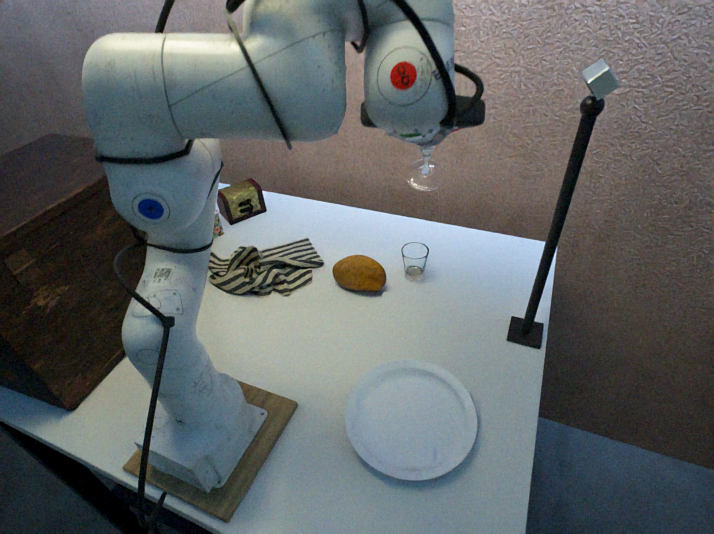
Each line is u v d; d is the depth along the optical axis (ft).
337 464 2.047
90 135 5.235
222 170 4.720
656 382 4.197
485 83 3.112
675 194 3.077
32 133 5.679
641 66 2.694
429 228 3.561
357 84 3.497
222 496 1.921
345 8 1.031
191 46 1.005
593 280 3.769
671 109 2.772
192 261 1.819
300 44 1.011
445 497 1.906
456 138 3.454
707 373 3.905
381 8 1.042
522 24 2.801
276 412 2.239
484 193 3.659
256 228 3.696
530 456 2.030
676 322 3.707
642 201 3.195
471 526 1.810
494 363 2.460
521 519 1.821
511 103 3.128
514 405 2.244
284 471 2.034
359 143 3.833
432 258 3.246
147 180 1.141
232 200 3.650
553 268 3.083
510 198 3.594
